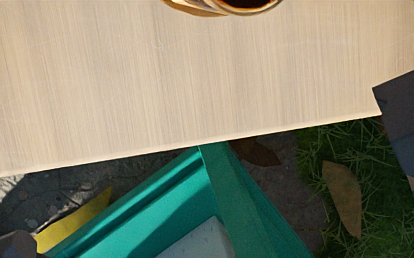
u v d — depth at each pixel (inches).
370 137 44.80
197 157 34.99
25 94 11.85
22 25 11.47
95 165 43.06
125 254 35.49
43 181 42.98
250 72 12.22
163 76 12.05
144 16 11.68
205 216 35.36
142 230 35.17
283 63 12.25
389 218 46.90
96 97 12.02
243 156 43.88
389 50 12.41
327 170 44.91
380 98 4.77
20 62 11.66
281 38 12.10
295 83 12.39
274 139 44.00
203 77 12.15
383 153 45.28
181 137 12.45
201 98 12.26
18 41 11.55
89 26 11.61
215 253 32.65
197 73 12.11
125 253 35.47
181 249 34.68
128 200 35.40
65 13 11.50
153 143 12.42
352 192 45.66
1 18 11.39
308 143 44.38
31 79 11.78
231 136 12.58
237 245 26.65
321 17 12.06
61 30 11.58
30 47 11.60
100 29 11.65
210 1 6.69
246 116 12.48
